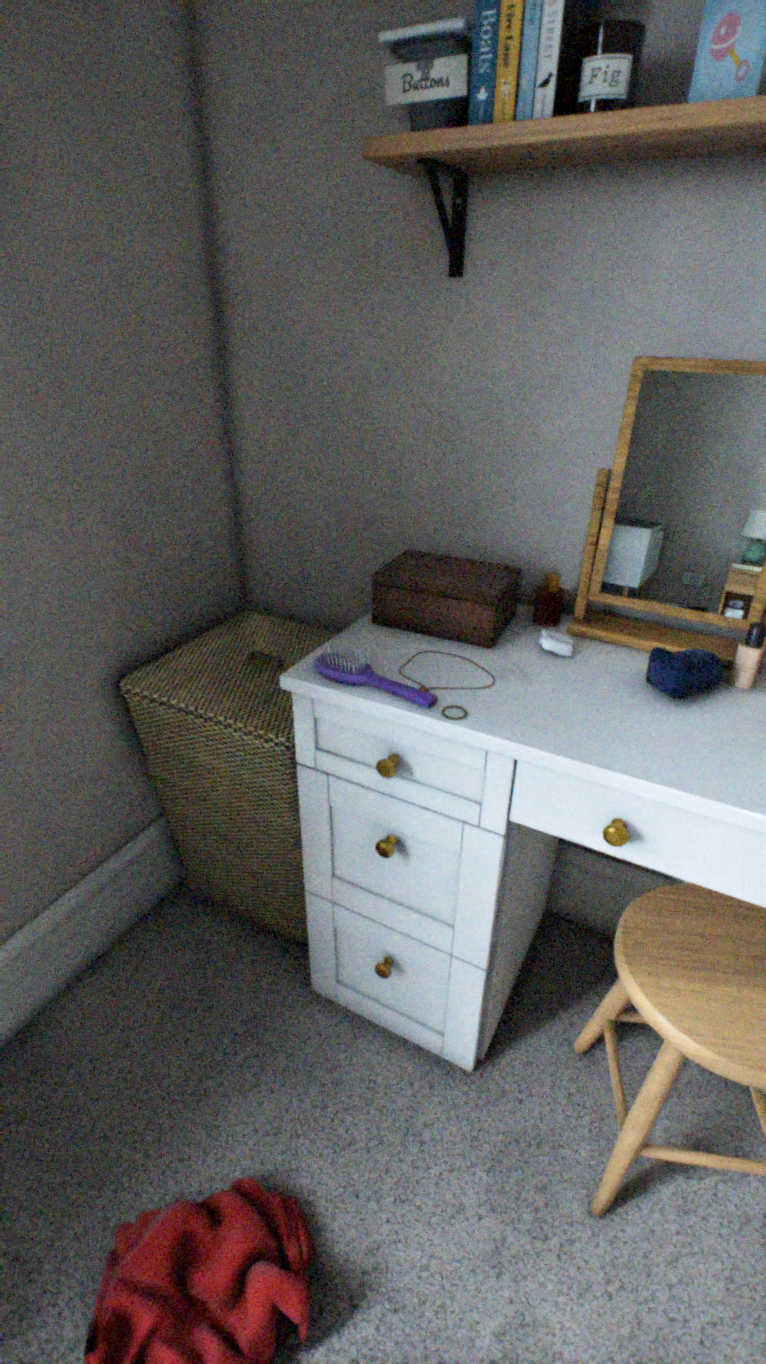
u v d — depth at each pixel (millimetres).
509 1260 985
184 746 1283
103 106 1015
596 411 1070
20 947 1245
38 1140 1119
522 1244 1002
